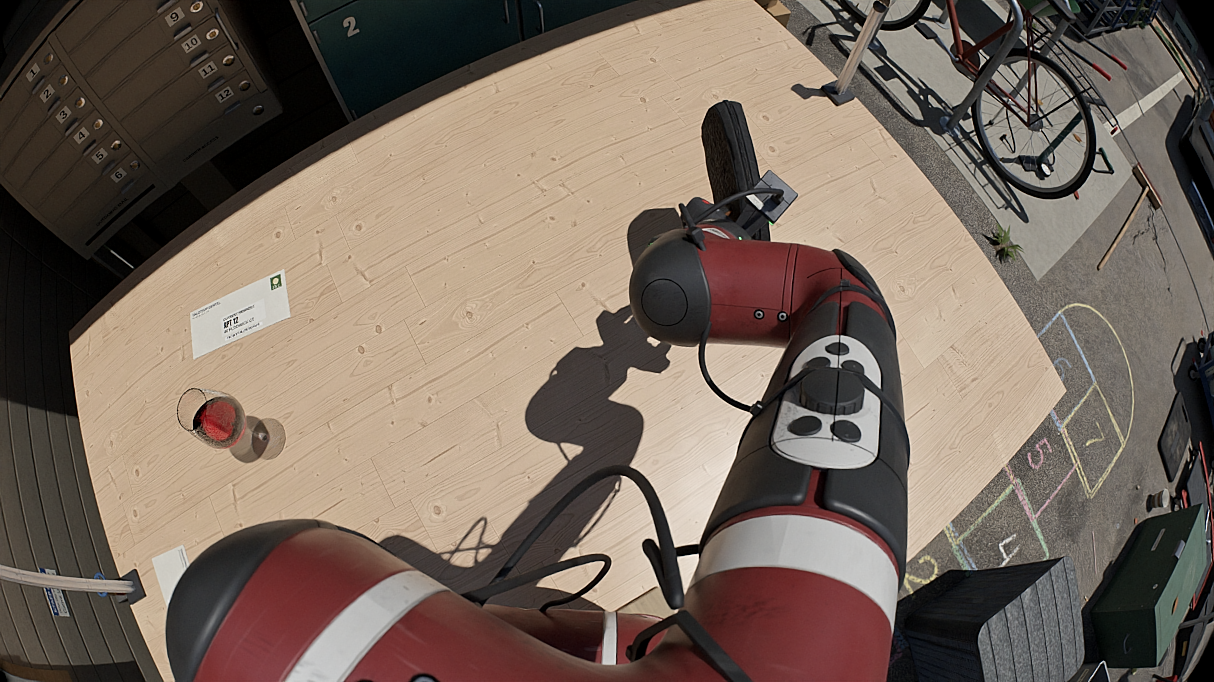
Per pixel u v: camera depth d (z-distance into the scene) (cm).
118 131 89.0
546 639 46.7
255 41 115.2
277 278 98.4
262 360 93.7
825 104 112.9
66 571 83.5
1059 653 105.9
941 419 92.0
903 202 105.7
